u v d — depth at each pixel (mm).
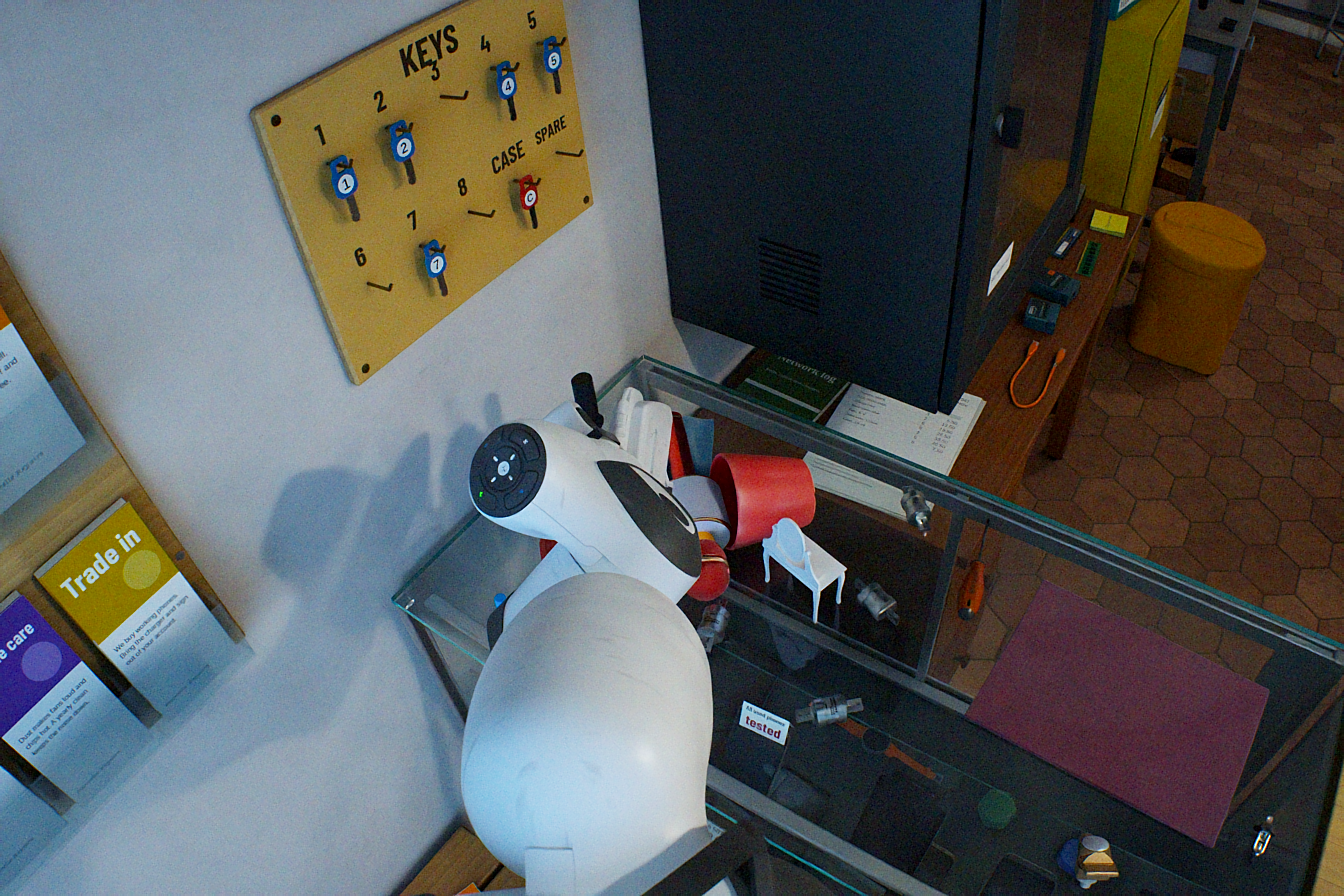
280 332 798
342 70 725
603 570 636
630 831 318
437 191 873
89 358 643
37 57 519
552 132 977
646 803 320
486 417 1094
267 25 663
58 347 617
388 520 1013
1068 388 2175
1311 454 2264
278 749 981
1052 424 2277
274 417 827
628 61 1059
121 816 808
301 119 712
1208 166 3269
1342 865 691
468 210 919
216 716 884
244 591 866
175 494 759
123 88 584
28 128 535
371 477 966
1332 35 4399
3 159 528
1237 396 2453
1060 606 938
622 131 1102
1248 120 3709
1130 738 819
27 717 654
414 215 861
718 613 954
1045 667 889
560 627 379
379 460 967
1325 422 2343
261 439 822
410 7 773
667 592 648
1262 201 3201
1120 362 2599
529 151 959
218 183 686
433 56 800
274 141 699
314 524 918
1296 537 2076
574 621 383
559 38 926
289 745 995
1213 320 2407
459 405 1045
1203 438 2351
